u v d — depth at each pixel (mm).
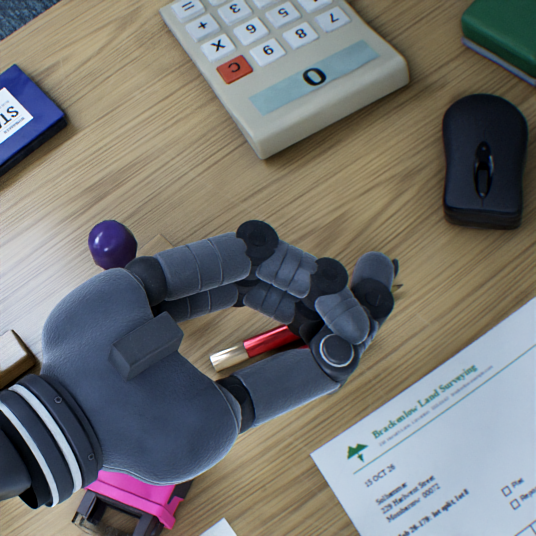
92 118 724
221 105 685
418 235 586
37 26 789
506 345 534
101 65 744
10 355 641
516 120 557
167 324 449
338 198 619
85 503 568
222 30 697
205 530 562
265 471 563
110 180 693
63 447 446
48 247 688
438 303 563
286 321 527
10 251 699
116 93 726
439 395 539
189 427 455
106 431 454
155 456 456
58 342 480
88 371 458
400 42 651
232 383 478
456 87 618
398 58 613
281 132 630
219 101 687
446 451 524
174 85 709
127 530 580
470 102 573
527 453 503
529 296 540
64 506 602
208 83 698
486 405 525
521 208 546
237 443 577
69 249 681
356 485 538
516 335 534
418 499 519
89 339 468
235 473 570
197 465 462
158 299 491
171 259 490
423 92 627
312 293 497
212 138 676
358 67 624
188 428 455
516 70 598
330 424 559
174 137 688
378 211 604
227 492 567
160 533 571
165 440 455
